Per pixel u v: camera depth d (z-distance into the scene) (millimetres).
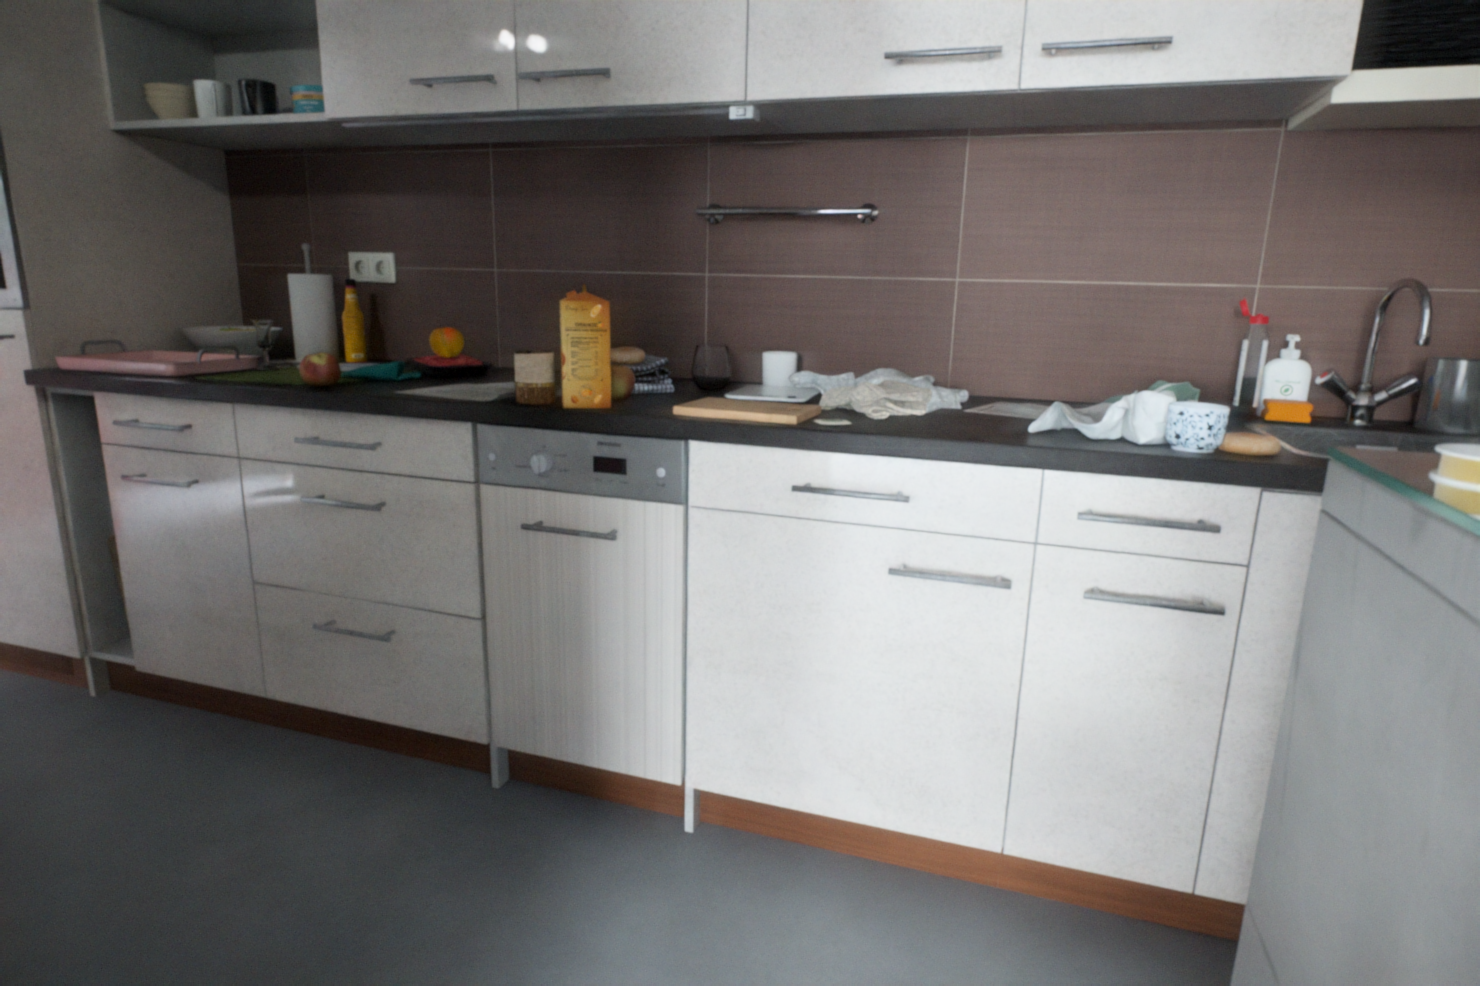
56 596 2170
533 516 1676
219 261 2462
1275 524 1274
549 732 1777
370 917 1490
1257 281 1730
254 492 1888
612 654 1688
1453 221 1612
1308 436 1616
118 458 1996
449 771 1940
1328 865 573
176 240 2332
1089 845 1469
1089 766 1440
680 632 1629
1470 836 413
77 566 2151
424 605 1808
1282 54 1353
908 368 1982
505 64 1758
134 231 2221
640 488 1590
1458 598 444
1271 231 1705
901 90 1537
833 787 1599
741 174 2005
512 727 1804
